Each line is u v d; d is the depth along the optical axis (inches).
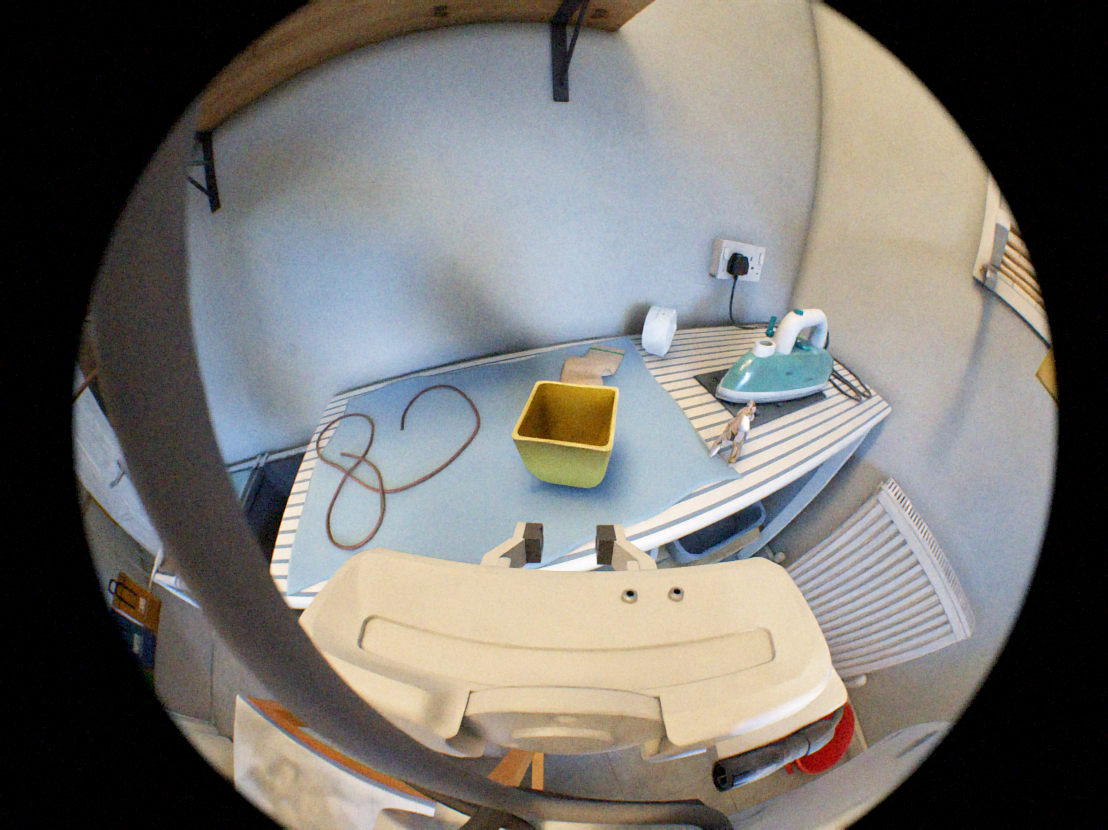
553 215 15.93
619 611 3.41
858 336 18.55
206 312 9.60
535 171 13.59
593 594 3.73
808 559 25.35
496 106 9.93
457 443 14.23
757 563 3.98
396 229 13.50
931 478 11.76
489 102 9.63
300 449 19.29
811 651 2.07
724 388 15.18
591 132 12.31
